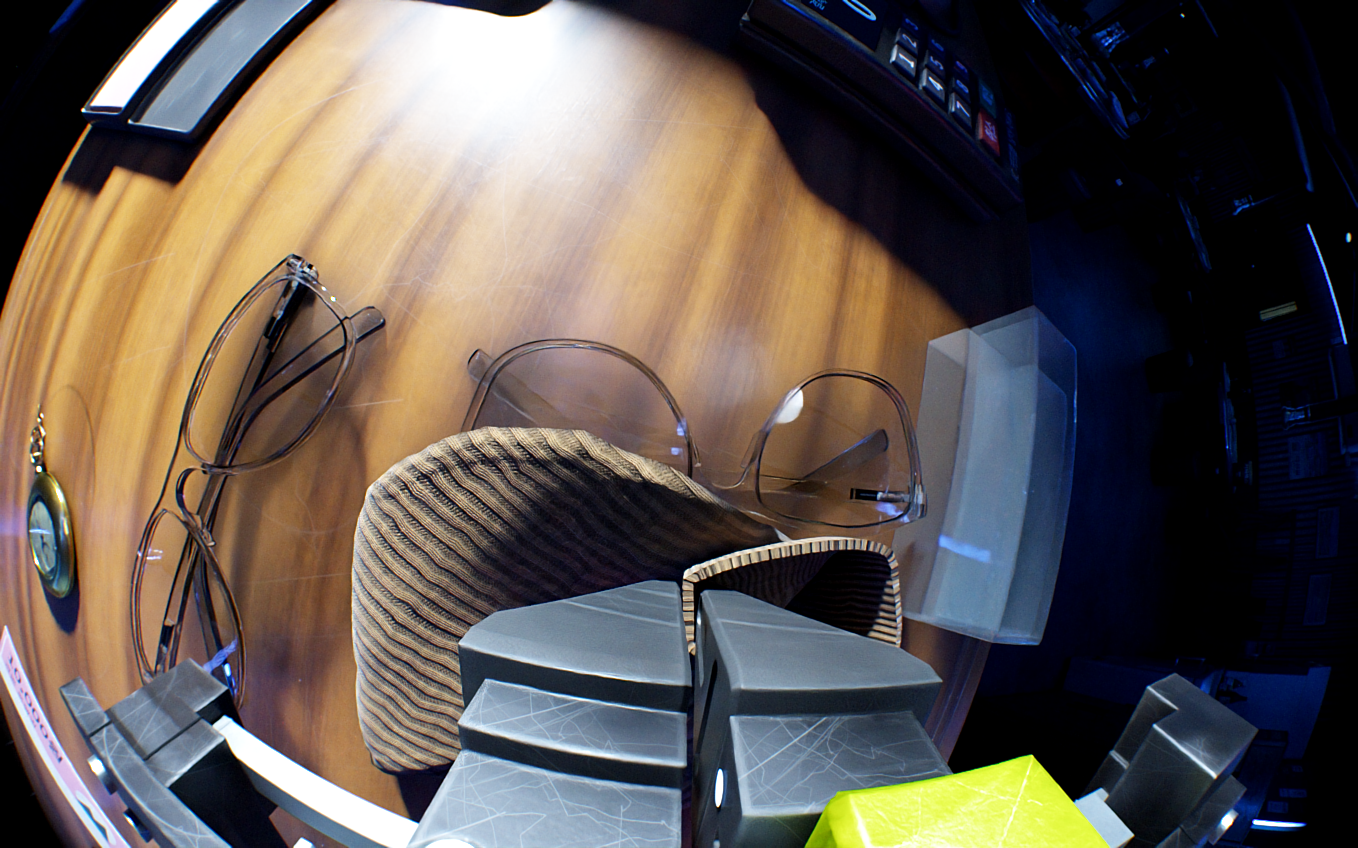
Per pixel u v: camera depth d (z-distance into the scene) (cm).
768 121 15.7
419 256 11.3
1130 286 238.3
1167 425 233.7
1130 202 165.0
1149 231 269.7
